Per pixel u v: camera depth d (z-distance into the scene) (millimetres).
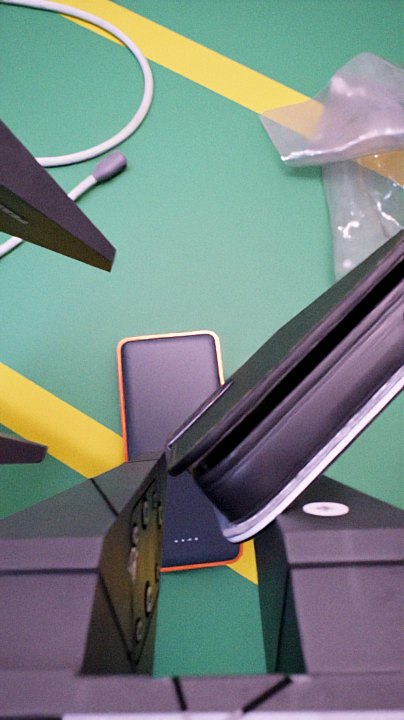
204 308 358
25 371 345
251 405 82
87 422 337
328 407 84
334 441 83
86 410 339
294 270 366
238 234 373
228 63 411
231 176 385
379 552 67
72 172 384
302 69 410
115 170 375
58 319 355
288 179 385
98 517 83
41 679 56
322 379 85
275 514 81
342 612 63
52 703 54
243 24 421
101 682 55
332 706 52
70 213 142
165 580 314
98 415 339
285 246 371
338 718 51
